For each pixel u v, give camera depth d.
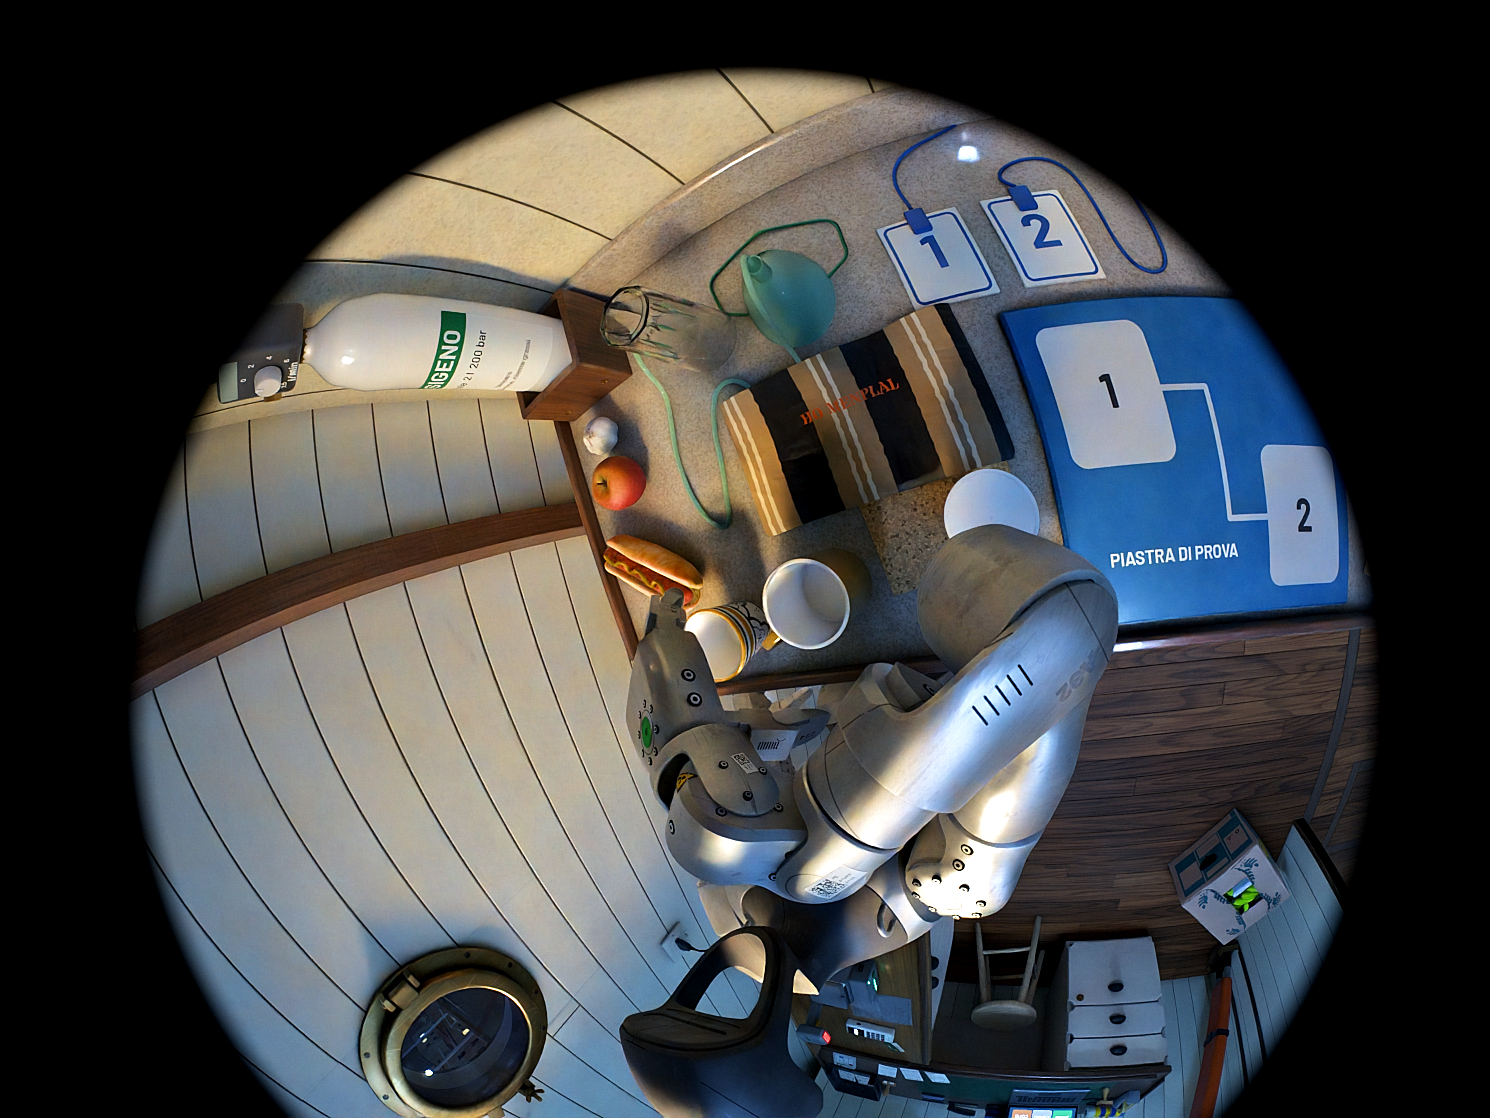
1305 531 0.131
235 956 0.159
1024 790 0.156
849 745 0.145
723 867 0.172
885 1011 0.973
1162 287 0.123
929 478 0.322
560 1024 0.594
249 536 0.221
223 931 0.156
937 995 1.205
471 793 0.526
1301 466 0.110
